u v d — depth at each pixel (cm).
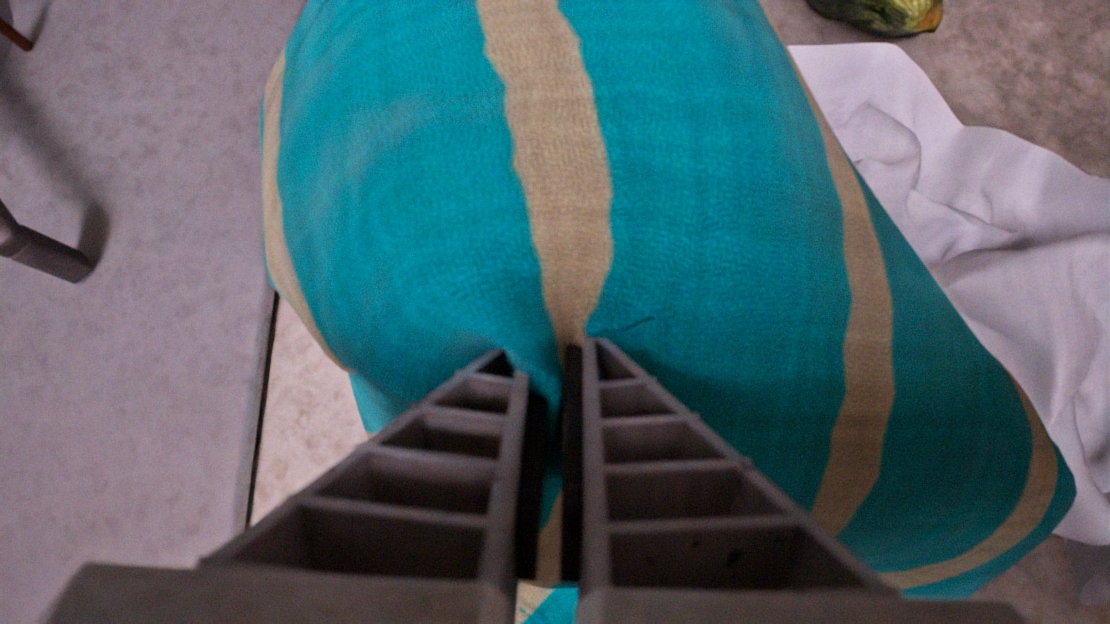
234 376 22.7
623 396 9.0
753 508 7.0
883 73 23.3
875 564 17.3
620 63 10.7
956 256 21.0
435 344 9.5
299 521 6.5
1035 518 15.7
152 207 23.9
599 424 8.0
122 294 23.4
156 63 24.9
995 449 14.1
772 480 11.9
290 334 23.6
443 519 6.3
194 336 23.0
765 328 11.0
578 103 10.3
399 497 7.5
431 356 9.7
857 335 12.0
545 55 10.7
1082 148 23.9
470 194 9.4
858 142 22.2
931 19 21.2
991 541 15.9
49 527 22.0
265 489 22.7
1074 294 18.6
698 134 10.5
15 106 24.8
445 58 10.8
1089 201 21.3
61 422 22.6
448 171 9.5
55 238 23.8
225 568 5.7
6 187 24.2
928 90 23.3
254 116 24.4
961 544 15.6
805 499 12.5
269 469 22.8
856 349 12.0
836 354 11.8
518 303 9.0
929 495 13.8
